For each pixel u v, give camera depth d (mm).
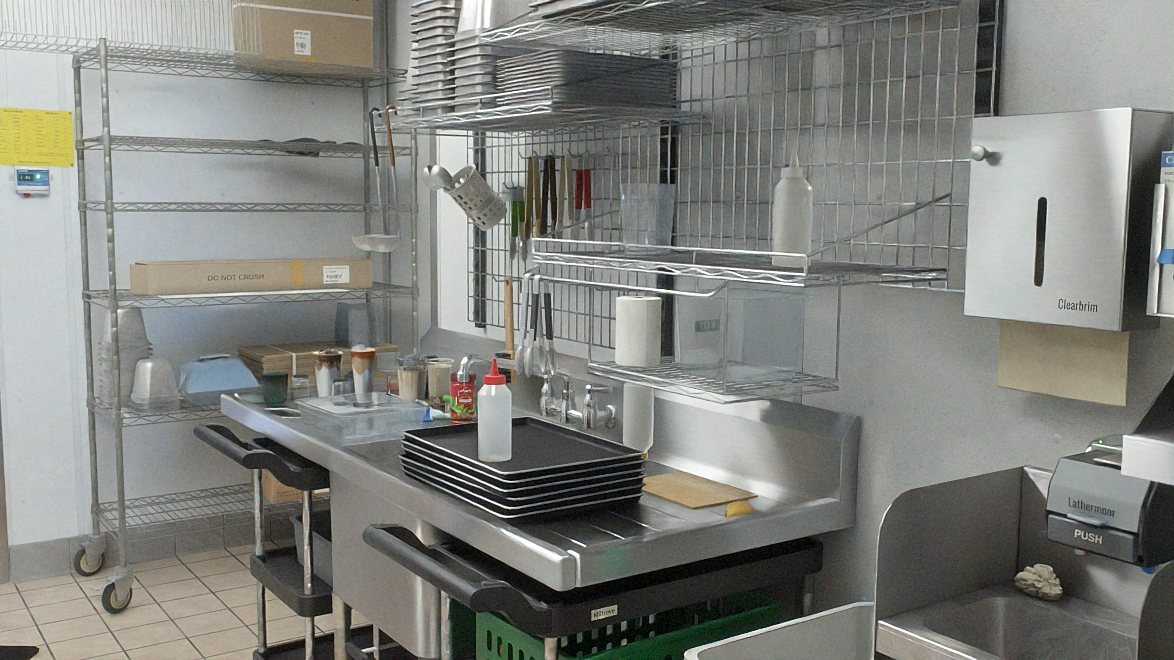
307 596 2908
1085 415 1852
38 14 4323
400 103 5053
